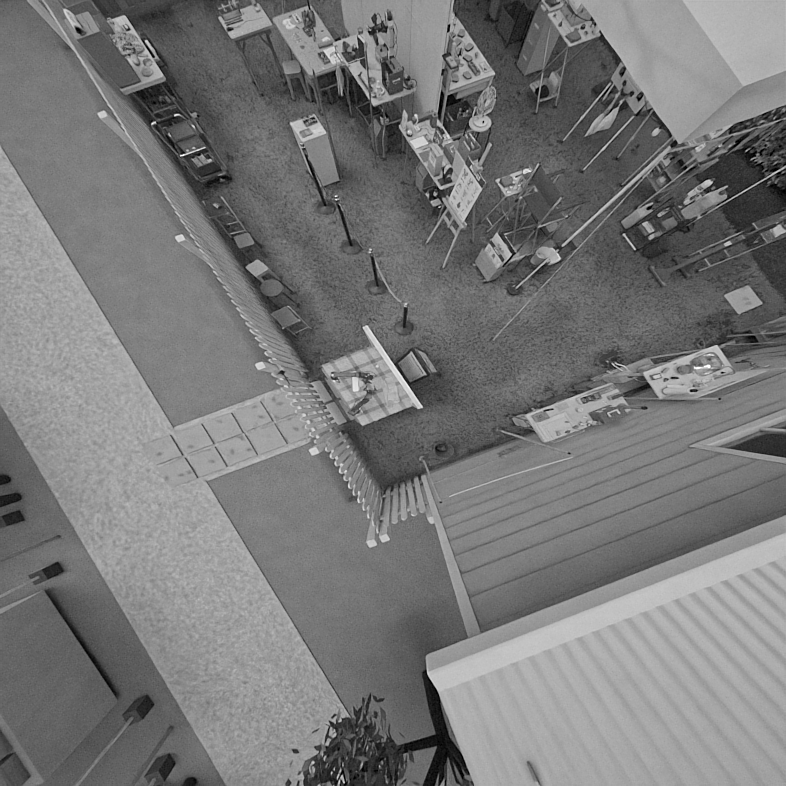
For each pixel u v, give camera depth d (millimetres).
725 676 823
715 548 989
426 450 3434
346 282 3506
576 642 923
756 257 3524
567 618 940
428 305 3498
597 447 2339
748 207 3544
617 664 876
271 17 3609
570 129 3572
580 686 867
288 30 3099
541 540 1489
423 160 2798
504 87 3600
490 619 1144
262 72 3578
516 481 2262
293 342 3470
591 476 1922
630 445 2163
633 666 868
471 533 1778
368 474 3134
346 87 3513
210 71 3602
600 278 3500
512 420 3449
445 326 3489
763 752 734
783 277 3513
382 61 2775
